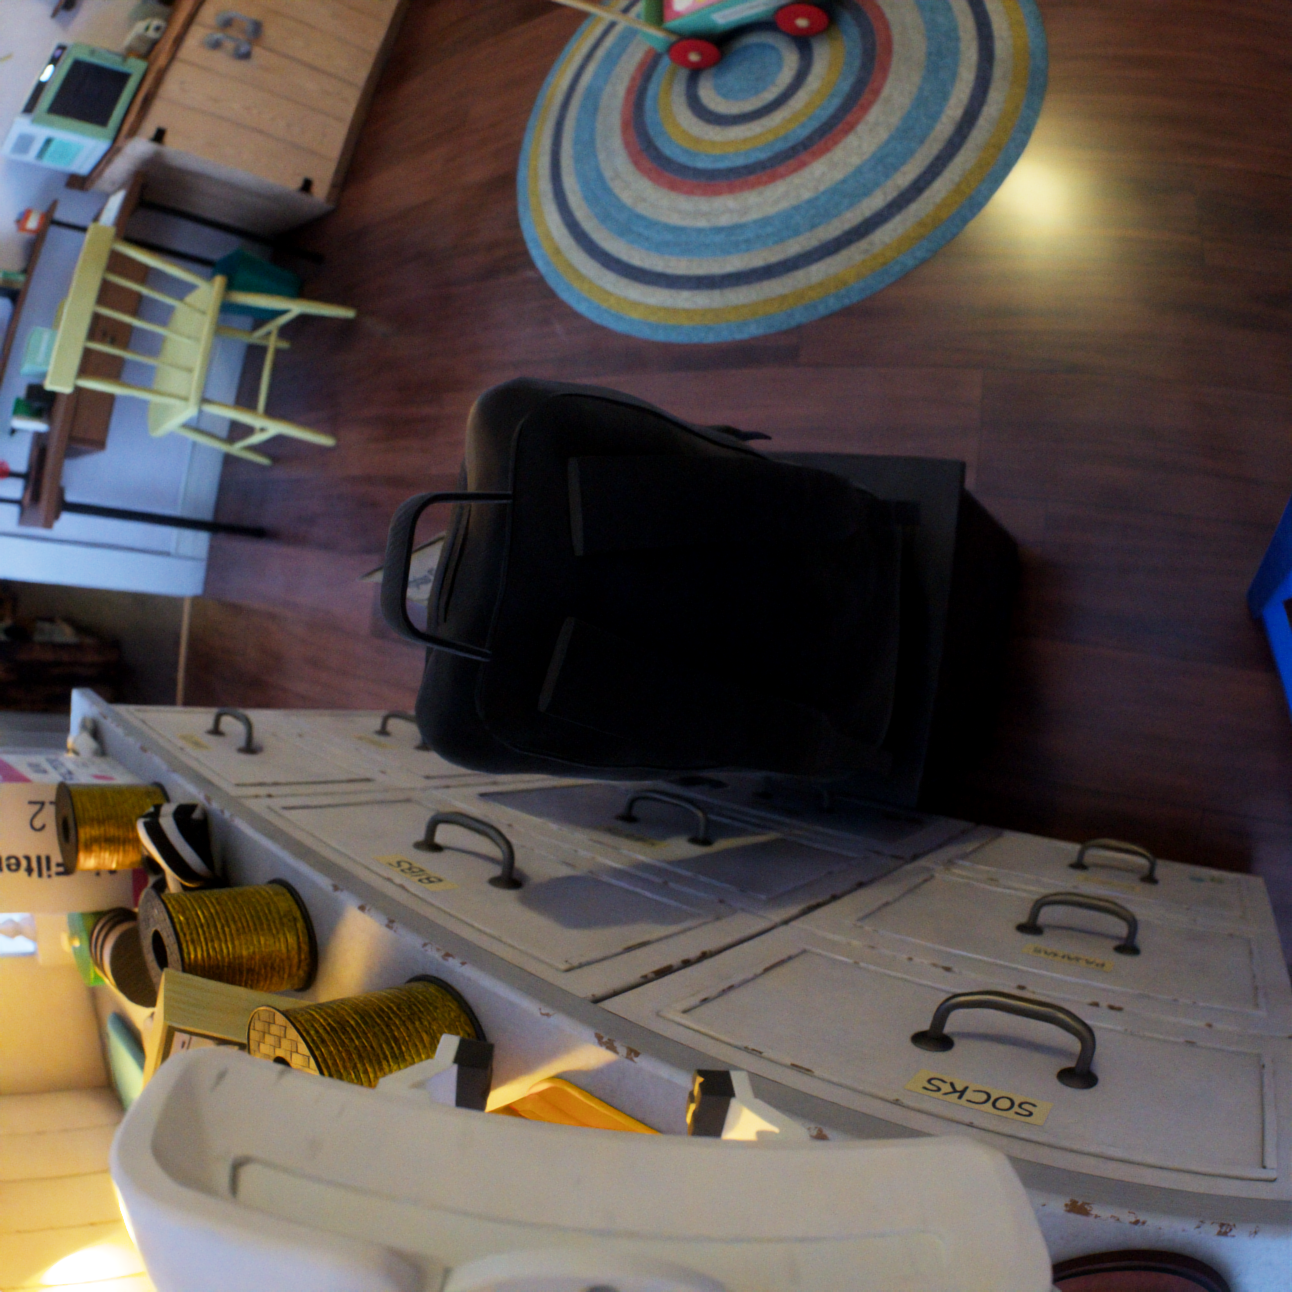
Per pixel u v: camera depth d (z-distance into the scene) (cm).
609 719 51.9
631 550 54.3
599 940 51.8
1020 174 110.9
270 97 197.7
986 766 112.8
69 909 61.5
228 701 243.8
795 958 52.4
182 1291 9.6
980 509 92.6
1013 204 112.0
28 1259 45.0
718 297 144.2
